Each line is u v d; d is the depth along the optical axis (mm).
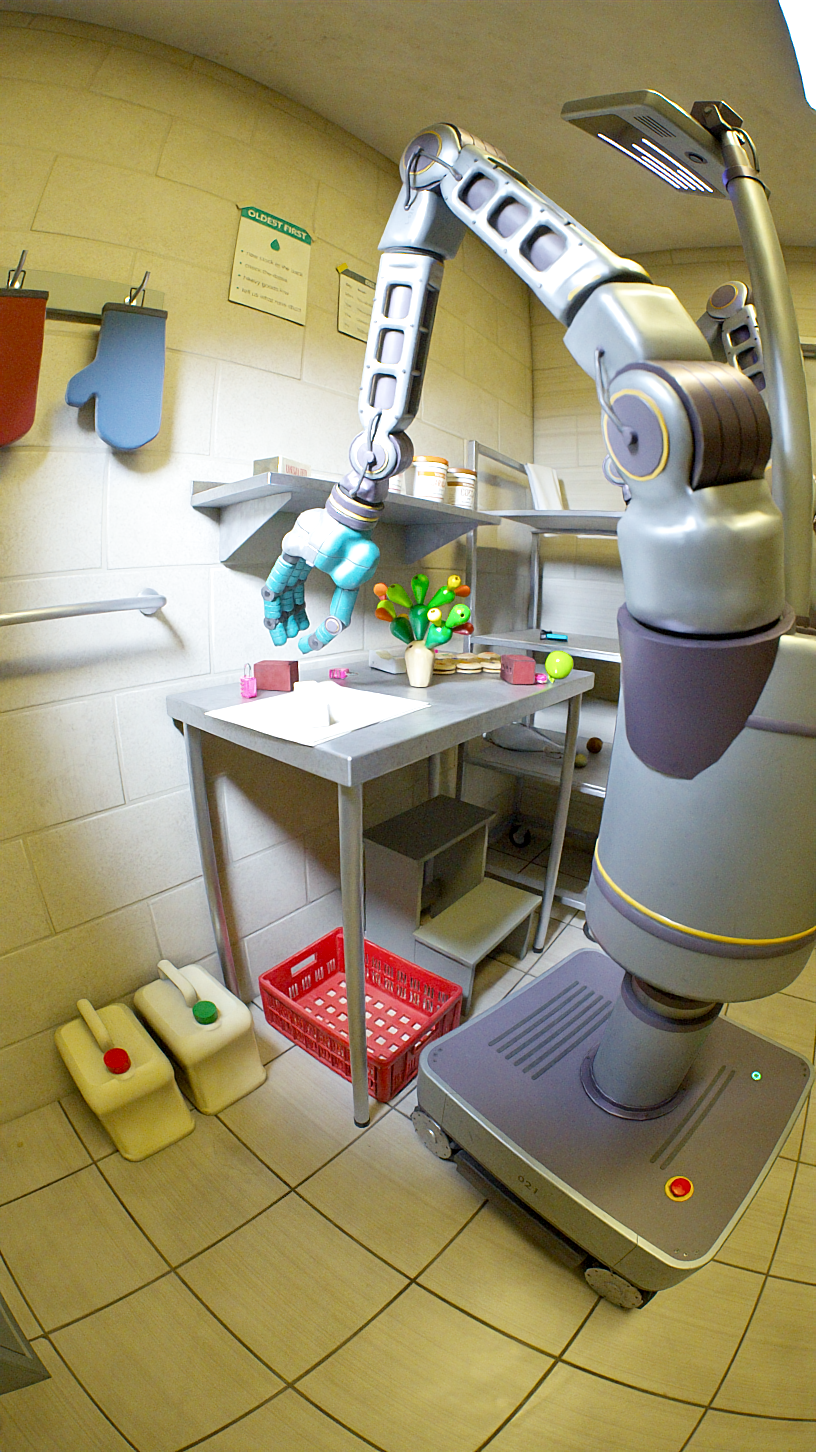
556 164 906
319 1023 1005
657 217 1059
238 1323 421
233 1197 684
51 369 607
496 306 1503
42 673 745
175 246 673
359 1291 513
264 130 661
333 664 1277
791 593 457
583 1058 777
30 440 625
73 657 785
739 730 412
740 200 322
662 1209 453
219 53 434
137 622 869
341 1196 716
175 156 564
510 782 2181
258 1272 531
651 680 448
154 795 962
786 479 429
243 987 1224
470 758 1653
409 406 662
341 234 944
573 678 1169
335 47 471
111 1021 825
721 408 308
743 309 591
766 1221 508
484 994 1310
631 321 318
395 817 1418
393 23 393
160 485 836
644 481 383
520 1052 807
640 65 414
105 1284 427
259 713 803
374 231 1014
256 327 878
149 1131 733
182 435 840
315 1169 775
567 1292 484
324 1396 301
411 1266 568
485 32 408
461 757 1660
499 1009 920
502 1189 646
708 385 307
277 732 704
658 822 497
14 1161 613
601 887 596
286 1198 699
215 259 747
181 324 755
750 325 582
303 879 1333
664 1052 599
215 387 860
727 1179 470
